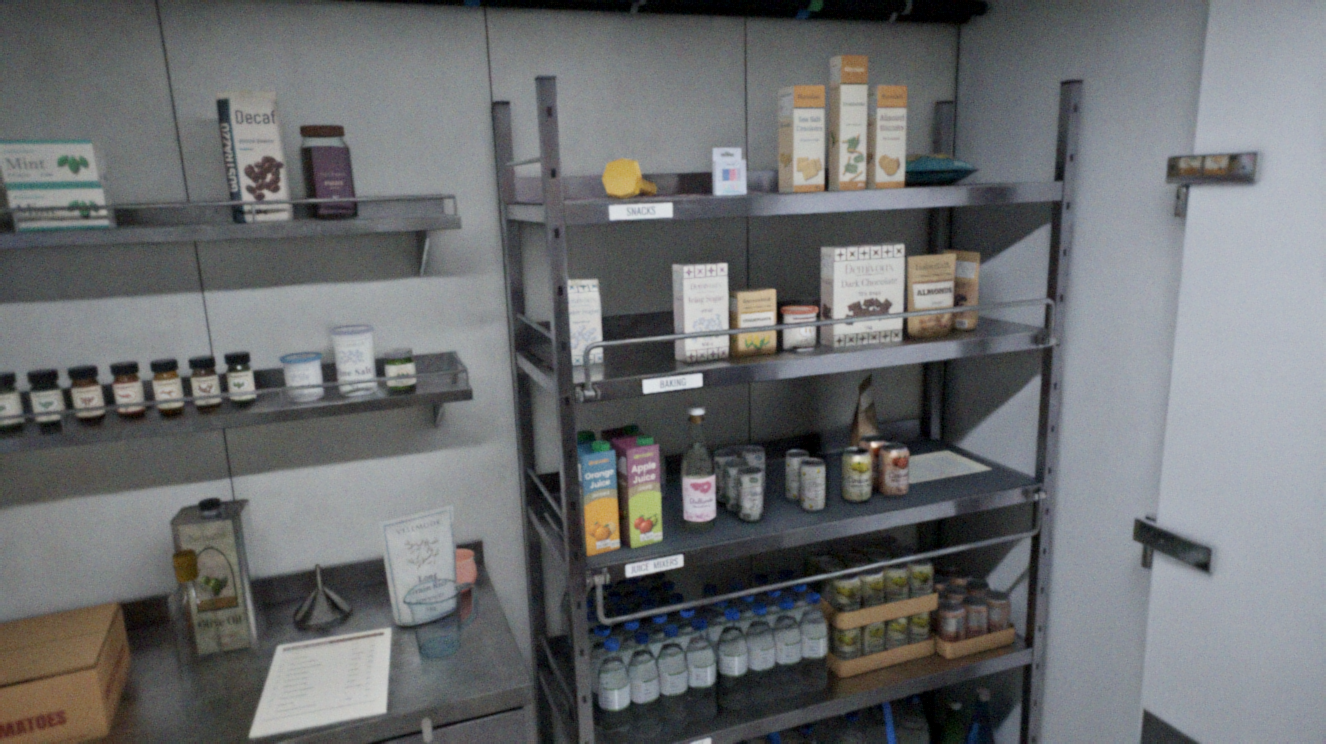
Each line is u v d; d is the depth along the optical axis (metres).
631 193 1.594
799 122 1.667
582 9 1.811
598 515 1.673
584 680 1.675
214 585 1.633
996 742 2.362
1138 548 1.857
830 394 2.279
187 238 1.461
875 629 1.998
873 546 2.125
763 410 2.217
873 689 1.939
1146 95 1.724
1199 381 1.584
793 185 1.690
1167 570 1.691
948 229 2.308
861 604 1.997
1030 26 1.981
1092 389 1.924
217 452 1.782
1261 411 1.484
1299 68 1.372
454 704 1.481
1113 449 1.889
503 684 1.525
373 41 1.736
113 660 1.514
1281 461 1.462
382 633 1.712
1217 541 1.586
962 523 2.392
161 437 1.741
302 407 1.615
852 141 1.706
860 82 1.688
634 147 1.964
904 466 1.911
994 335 1.868
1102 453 1.918
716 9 1.900
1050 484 2.004
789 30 2.041
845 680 1.977
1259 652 1.536
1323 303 1.374
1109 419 1.890
